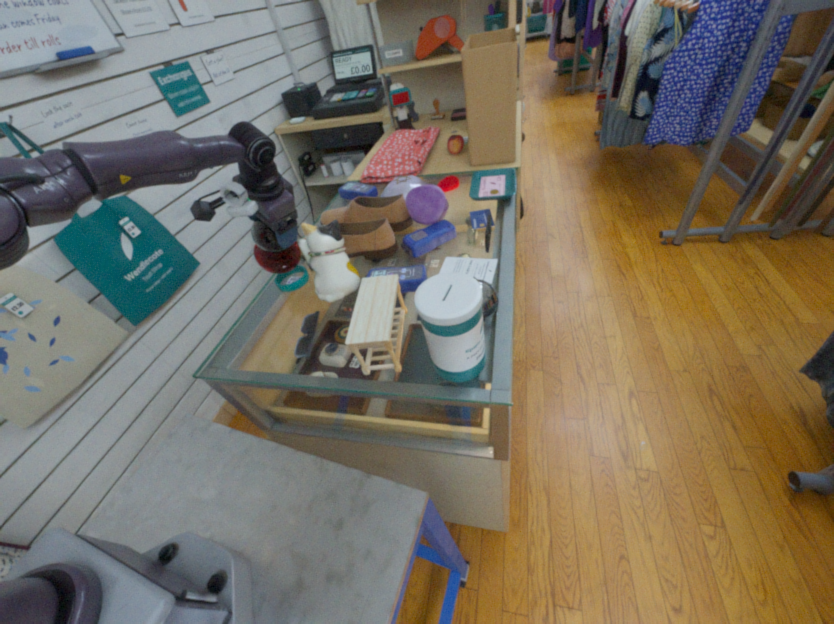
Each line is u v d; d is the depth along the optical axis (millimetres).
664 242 2025
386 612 416
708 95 1658
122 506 567
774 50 1506
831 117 1873
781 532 1016
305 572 459
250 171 502
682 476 1160
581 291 1862
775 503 1067
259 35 1769
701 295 1708
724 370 1407
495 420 523
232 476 574
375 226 783
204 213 508
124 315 1134
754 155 2031
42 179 304
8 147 898
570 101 4239
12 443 916
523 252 2195
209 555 452
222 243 1558
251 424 1590
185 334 1391
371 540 473
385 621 410
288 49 1931
